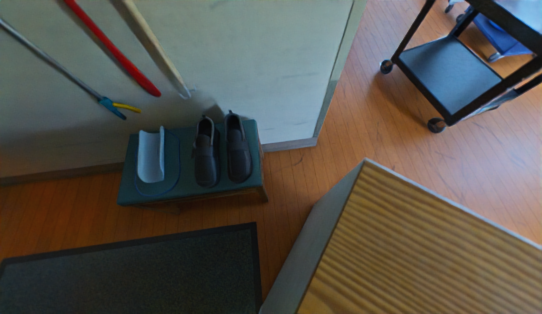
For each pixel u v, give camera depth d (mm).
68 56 540
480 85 1271
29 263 1051
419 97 1477
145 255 1061
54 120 766
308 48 624
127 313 959
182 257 1055
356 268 350
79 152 1010
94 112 756
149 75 635
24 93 632
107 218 1145
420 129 1365
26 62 539
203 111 842
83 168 1176
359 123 1390
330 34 589
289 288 507
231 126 843
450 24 1813
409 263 352
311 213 1035
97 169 1216
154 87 644
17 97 642
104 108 744
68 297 988
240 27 533
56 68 568
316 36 589
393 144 1320
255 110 888
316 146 1320
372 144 1322
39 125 780
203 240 1088
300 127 1090
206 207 1164
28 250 1080
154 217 1144
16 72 562
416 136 1343
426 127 1371
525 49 1498
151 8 462
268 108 887
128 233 1110
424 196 400
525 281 340
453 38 1452
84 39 505
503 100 1213
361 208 391
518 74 842
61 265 1045
